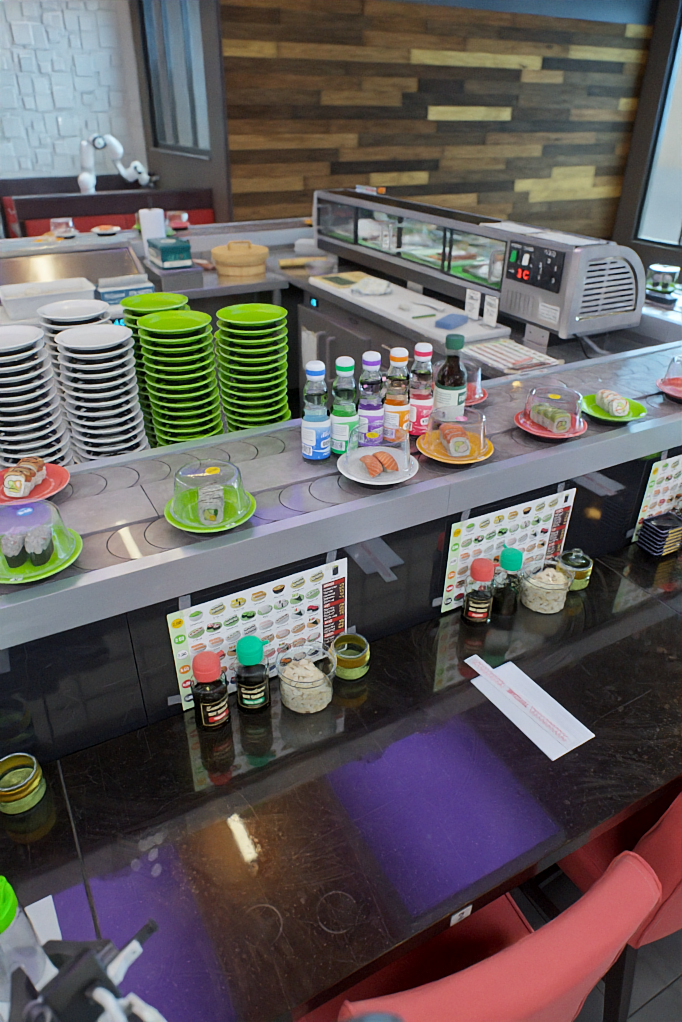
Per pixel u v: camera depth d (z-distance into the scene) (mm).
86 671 1065
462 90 5756
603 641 1359
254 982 823
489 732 1159
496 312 2333
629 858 859
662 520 1621
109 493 1198
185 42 5383
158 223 3224
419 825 1008
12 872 938
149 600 1037
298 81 5096
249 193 5306
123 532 1097
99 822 1007
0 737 1044
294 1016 812
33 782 1003
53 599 956
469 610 1371
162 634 1104
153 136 6598
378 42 5243
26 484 1145
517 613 1433
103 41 6269
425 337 2379
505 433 1441
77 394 1335
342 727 1167
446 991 722
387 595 1328
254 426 1492
